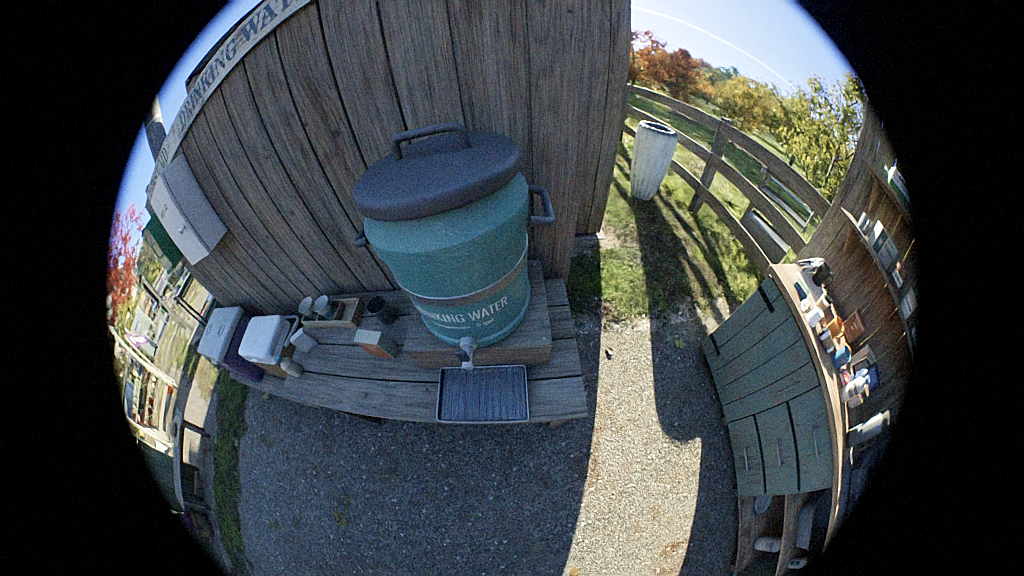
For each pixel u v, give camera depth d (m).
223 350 0.683
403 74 0.340
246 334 0.786
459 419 0.606
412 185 0.269
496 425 1.209
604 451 1.067
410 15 0.230
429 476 1.028
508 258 0.403
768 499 0.501
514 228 0.360
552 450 1.103
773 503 0.462
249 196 0.465
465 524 0.859
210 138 0.227
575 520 0.845
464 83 0.378
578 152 0.521
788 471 0.372
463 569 0.673
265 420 1.111
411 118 0.428
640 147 2.009
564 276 0.912
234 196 0.438
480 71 0.359
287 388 0.647
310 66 0.250
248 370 0.856
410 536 0.786
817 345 0.427
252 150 0.351
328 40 0.216
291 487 0.829
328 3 0.133
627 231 2.120
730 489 0.728
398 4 0.200
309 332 0.809
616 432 1.123
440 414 0.612
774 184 3.256
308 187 0.514
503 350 0.592
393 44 0.277
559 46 0.314
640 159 2.095
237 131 0.277
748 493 0.560
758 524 0.421
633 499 0.869
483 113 0.438
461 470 1.055
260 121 0.298
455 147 0.332
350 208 0.603
